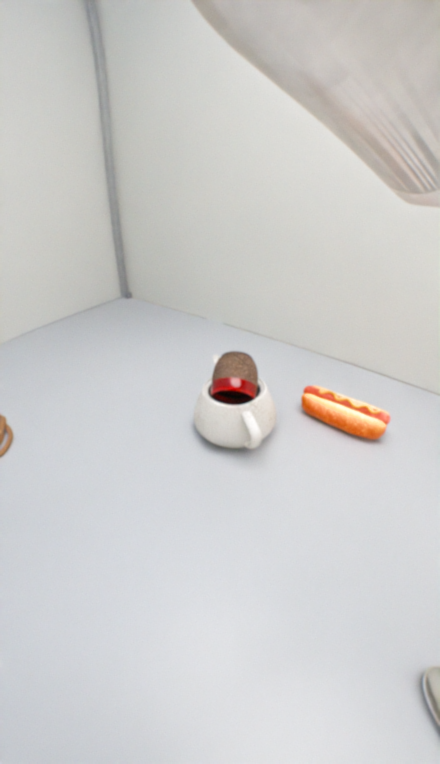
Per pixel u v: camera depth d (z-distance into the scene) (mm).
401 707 214
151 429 546
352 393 610
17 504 410
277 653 256
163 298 1034
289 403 593
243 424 459
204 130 678
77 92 758
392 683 225
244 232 741
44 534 373
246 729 208
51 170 802
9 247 799
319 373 676
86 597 307
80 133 817
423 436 495
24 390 658
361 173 518
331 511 394
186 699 226
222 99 612
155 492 434
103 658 253
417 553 326
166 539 372
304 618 283
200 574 333
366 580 309
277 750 199
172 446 510
